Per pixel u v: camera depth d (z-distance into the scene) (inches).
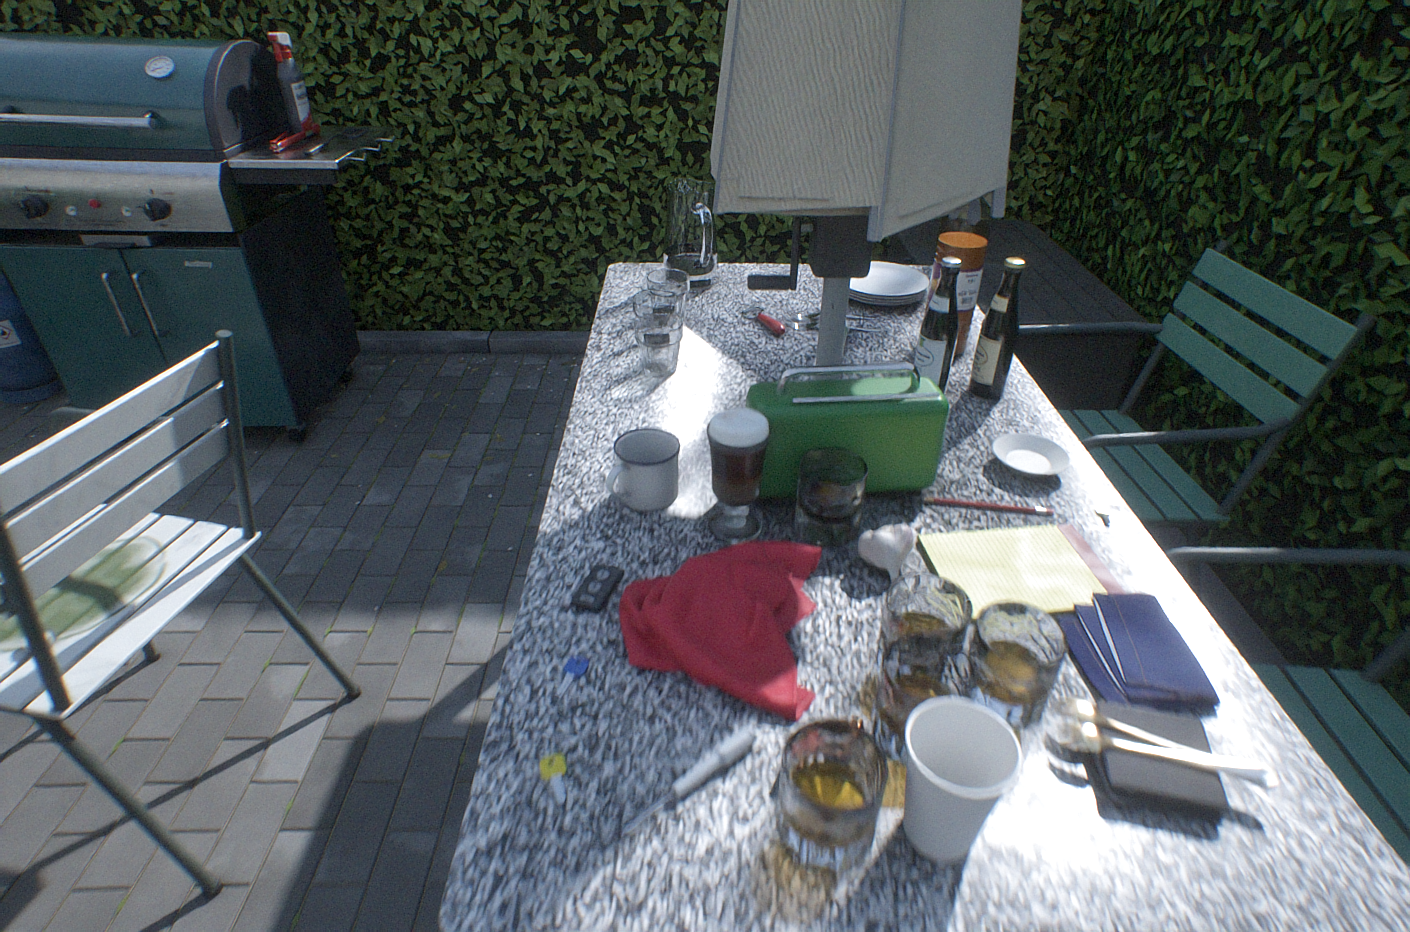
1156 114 90.84
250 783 60.60
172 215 82.00
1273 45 73.68
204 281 86.41
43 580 41.82
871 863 25.89
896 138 32.59
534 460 98.24
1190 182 85.62
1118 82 100.25
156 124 80.31
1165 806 27.24
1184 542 82.72
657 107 107.99
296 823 57.76
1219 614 73.92
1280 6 72.94
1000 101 34.68
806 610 35.51
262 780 60.68
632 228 117.75
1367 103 62.99
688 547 39.25
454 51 104.03
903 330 61.29
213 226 82.68
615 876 25.41
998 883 25.39
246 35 102.94
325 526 86.86
